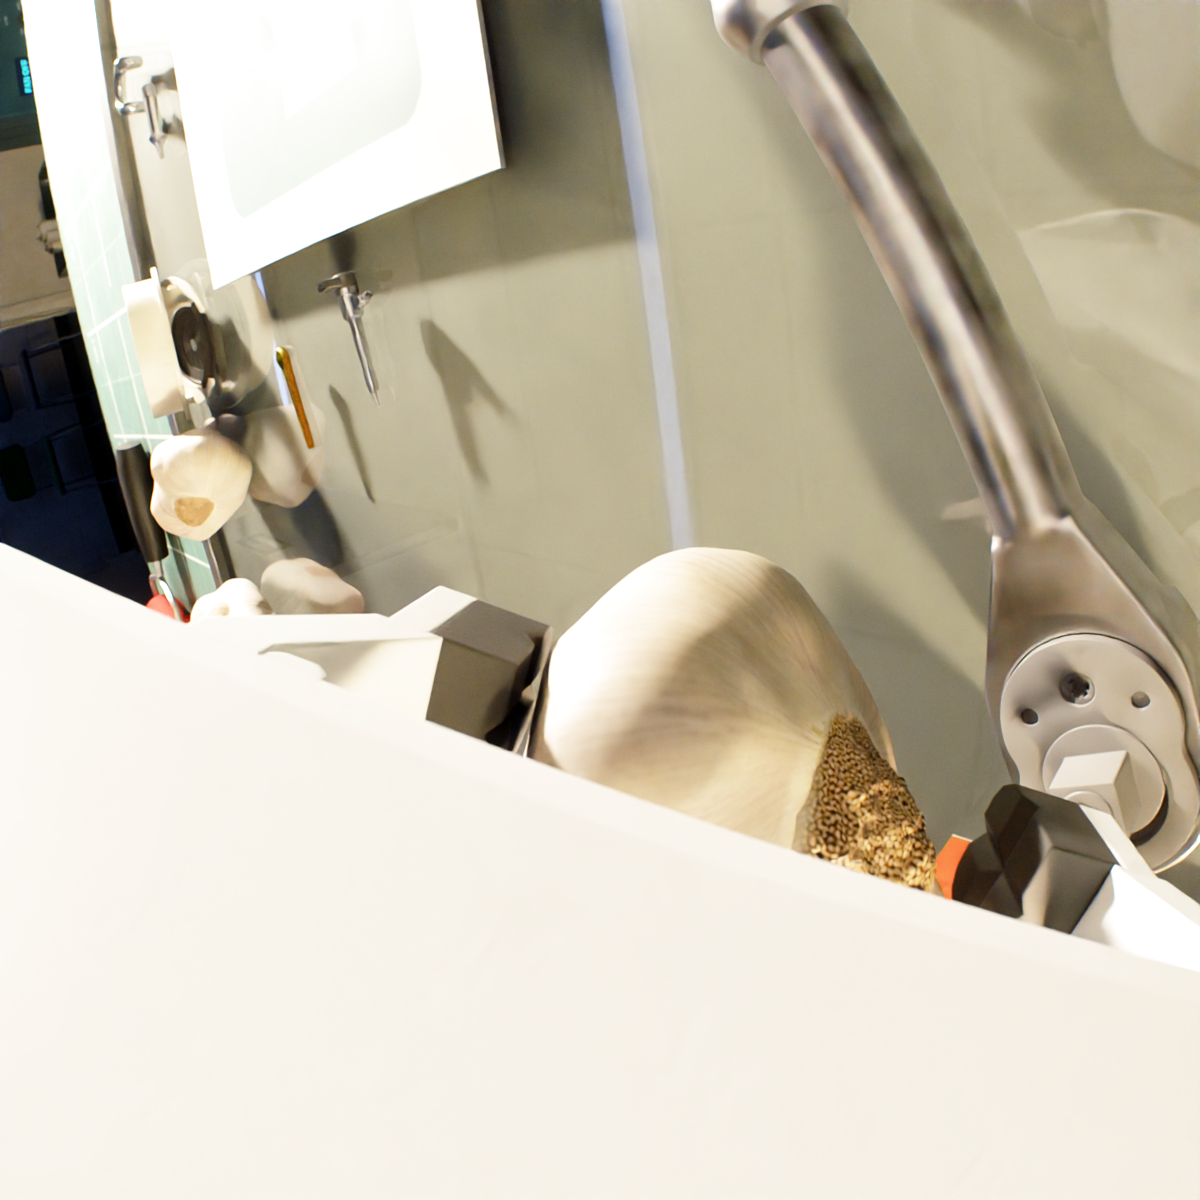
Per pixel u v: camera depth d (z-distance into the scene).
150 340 0.376
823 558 0.180
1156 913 0.063
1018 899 0.075
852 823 0.077
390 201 0.228
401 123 0.210
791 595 0.087
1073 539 0.107
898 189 0.106
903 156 0.104
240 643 0.063
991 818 0.086
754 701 0.075
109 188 0.457
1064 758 0.118
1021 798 0.081
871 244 0.114
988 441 0.111
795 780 0.076
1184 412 0.109
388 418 0.301
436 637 0.078
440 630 0.081
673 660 0.072
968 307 0.106
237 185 0.303
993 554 0.119
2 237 2.048
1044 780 0.122
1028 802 0.080
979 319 0.106
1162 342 0.107
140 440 0.600
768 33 0.107
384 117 0.214
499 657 0.079
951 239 0.105
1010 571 0.117
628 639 0.075
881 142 0.105
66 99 0.483
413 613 0.083
